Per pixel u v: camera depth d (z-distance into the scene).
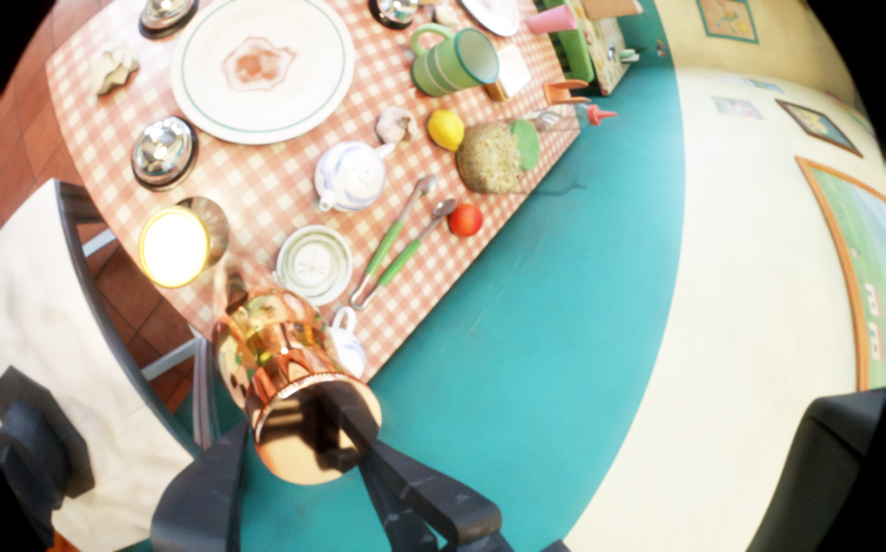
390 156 0.386
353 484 0.335
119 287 0.581
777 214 0.250
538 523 0.214
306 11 0.233
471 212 0.450
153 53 0.140
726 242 0.302
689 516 0.133
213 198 0.249
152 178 0.178
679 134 0.561
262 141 0.255
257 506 0.350
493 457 0.293
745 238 0.281
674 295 0.311
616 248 0.424
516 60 0.466
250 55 0.222
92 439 0.139
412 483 0.086
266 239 0.301
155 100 0.168
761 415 0.142
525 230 0.574
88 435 0.135
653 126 0.653
